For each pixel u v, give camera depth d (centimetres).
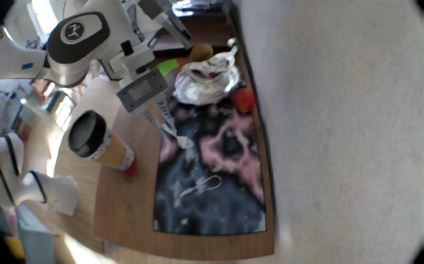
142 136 34.0
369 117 7.8
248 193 27.6
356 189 8.7
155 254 20.4
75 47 11.1
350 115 10.3
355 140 9.6
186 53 50.8
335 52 11.0
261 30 33.5
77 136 17.3
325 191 13.4
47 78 13.8
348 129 10.6
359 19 6.0
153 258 74.8
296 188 20.4
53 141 120.0
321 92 14.8
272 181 30.9
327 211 12.2
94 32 12.7
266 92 35.1
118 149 24.3
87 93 65.8
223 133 34.6
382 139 6.3
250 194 27.5
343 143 11.4
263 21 30.8
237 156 31.7
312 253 12.1
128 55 13.3
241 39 60.5
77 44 11.1
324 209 12.8
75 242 65.3
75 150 15.6
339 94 11.7
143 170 29.7
